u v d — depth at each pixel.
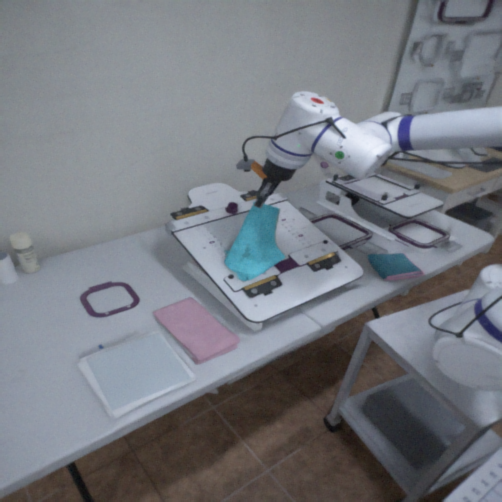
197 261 1.180
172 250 1.451
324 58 1.610
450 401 1.013
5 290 1.236
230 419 1.661
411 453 1.312
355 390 1.805
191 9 1.221
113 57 1.177
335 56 1.635
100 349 1.060
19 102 1.110
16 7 0.991
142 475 1.462
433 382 1.057
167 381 0.976
